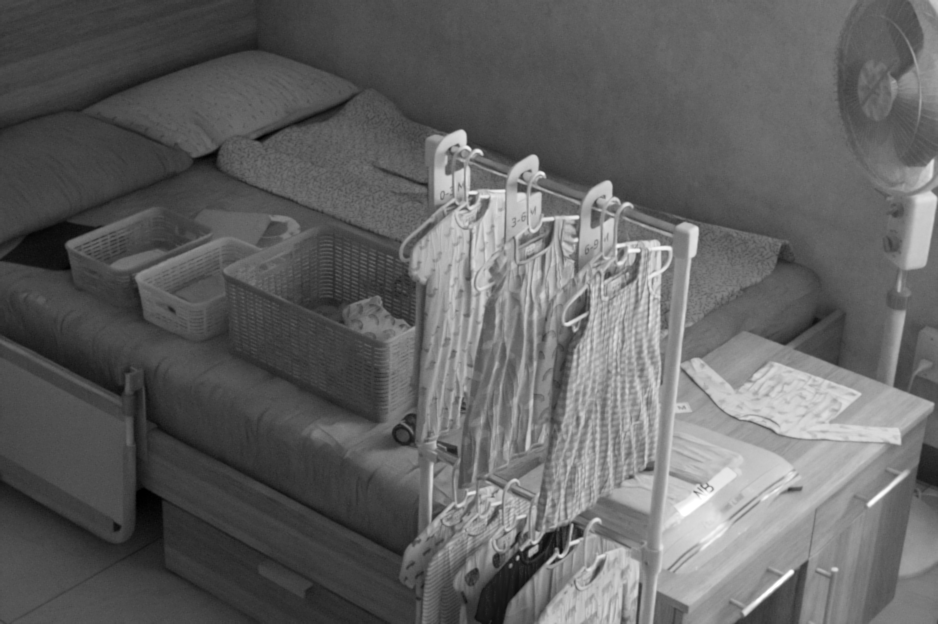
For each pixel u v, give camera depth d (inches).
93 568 157.37
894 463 143.75
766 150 173.40
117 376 149.03
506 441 113.03
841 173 169.01
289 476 143.84
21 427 163.73
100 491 156.16
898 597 158.33
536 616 116.13
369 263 155.05
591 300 103.44
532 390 113.58
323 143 188.97
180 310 156.47
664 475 108.18
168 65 202.07
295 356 149.18
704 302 161.54
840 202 170.18
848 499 138.39
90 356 155.06
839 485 134.85
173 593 154.71
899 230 151.54
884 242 152.09
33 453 160.95
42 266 164.14
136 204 176.65
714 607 125.01
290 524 143.37
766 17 168.28
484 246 112.92
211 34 205.72
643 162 183.28
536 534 121.63
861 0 148.20
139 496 167.33
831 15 163.91
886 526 147.15
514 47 188.73
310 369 145.41
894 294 154.60
